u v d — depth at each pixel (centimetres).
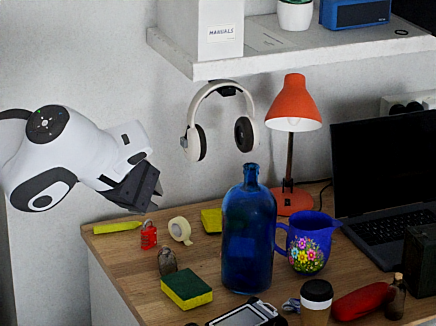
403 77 252.4
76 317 239.4
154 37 210.9
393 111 249.9
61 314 237.1
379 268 211.7
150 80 221.0
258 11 225.6
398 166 232.3
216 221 223.4
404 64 250.8
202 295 196.0
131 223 224.3
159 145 229.2
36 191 143.6
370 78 247.8
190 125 208.8
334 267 211.8
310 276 208.3
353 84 246.3
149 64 219.2
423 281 198.6
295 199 235.4
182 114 228.4
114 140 151.5
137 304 197.1
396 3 225.8
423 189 236.3
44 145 139.9
